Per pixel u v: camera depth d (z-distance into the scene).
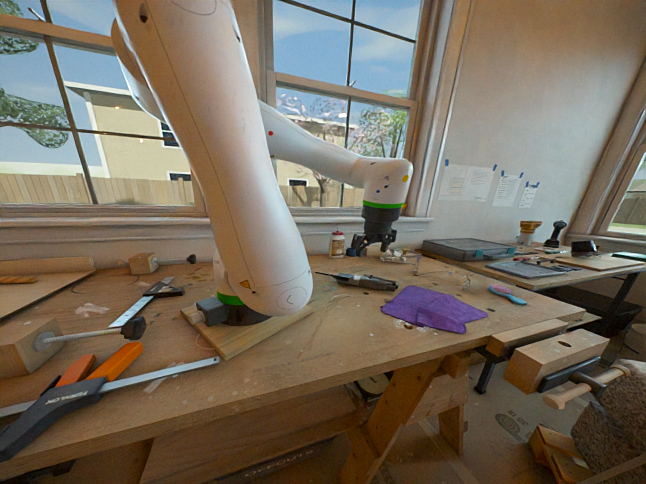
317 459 0.786
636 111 1.524
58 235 0.779
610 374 0.450
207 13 0.177
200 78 0.187
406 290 0.708
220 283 0.458
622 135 1.585
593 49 1.305
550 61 1.233
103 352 0.403
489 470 0.767
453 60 1.034
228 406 0.313
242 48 0.212
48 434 0.265
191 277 0.779
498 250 1.123
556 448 0.753
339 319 0.533
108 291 0.652
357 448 0.674
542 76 1.250
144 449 0.605
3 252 0.756
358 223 1.157
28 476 0.528
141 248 0.887
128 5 0.167
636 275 1.219
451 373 0.541
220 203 0.243
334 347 0.433
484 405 1.012
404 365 0.420
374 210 0.525
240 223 0.248
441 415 0.809
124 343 0.428
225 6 0.189
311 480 0.727
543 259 1.154
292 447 0.620
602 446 0.660
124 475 0.549
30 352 0.353
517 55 1.153
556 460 0.710
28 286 0.640
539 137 1.400
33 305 0.561
